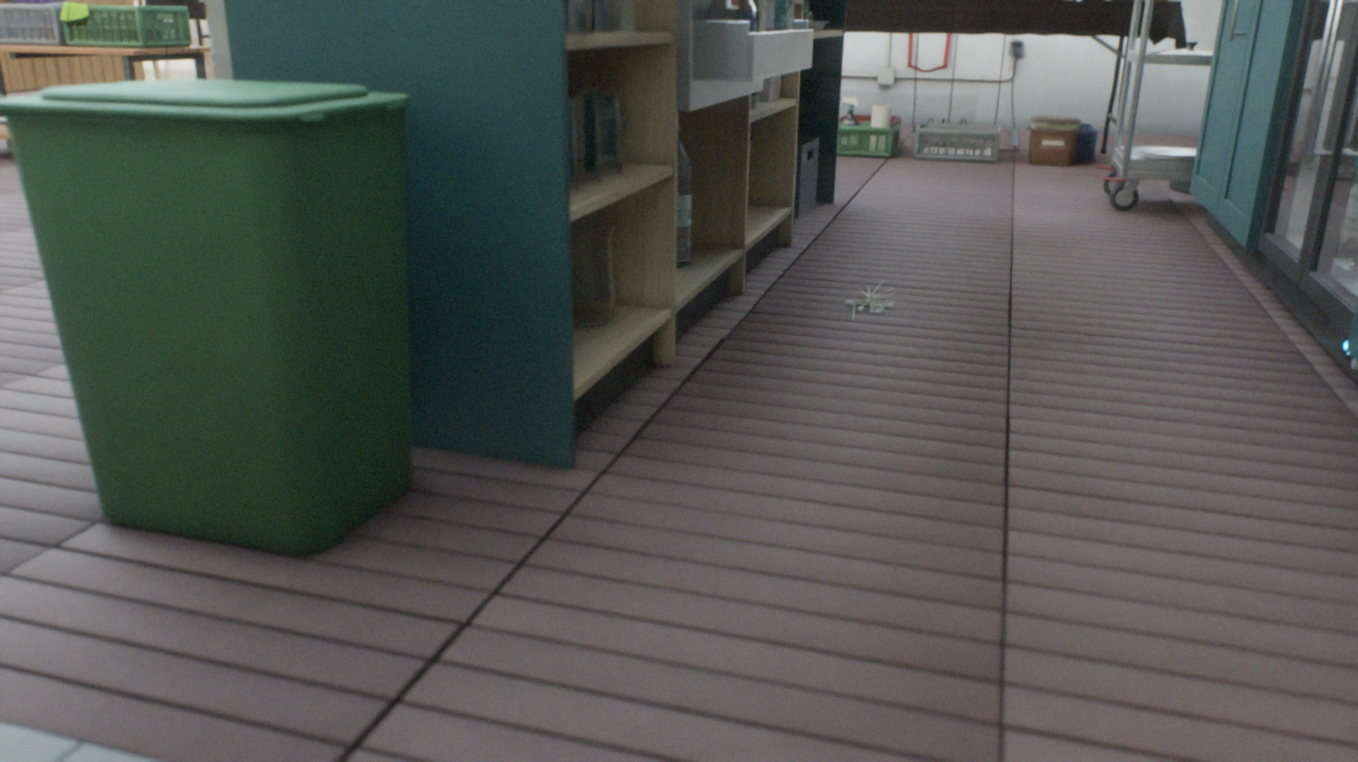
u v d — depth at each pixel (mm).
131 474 1398
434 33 1479
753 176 3189
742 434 1781
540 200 1512
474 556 1378
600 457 1681
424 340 1642
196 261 1246
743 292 2664
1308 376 2111
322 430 1325
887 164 5023
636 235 2053
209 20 1577
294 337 1259
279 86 1365
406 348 1495
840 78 3828
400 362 1483
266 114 1153
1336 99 2216
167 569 1340
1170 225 3638
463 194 1544
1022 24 4817
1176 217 3782
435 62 1492
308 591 1284
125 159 1225
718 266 2430
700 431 1791
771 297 2646
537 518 1476
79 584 1292
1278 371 2143
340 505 1387
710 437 1767
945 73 6714
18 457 1651
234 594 1275
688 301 2195
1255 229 2748
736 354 2199
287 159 1191
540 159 1492
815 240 3316
